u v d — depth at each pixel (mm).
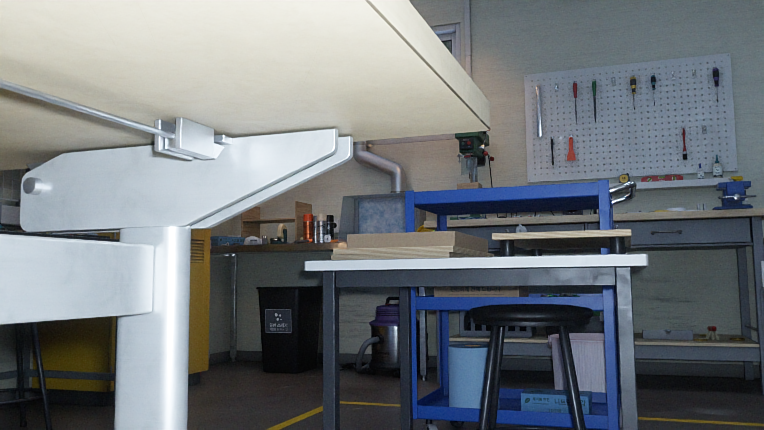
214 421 2862
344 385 3805
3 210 3159
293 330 4326
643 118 4226
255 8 316
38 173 658
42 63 392
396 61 395
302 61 393
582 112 4352
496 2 4628
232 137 599
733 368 3951
